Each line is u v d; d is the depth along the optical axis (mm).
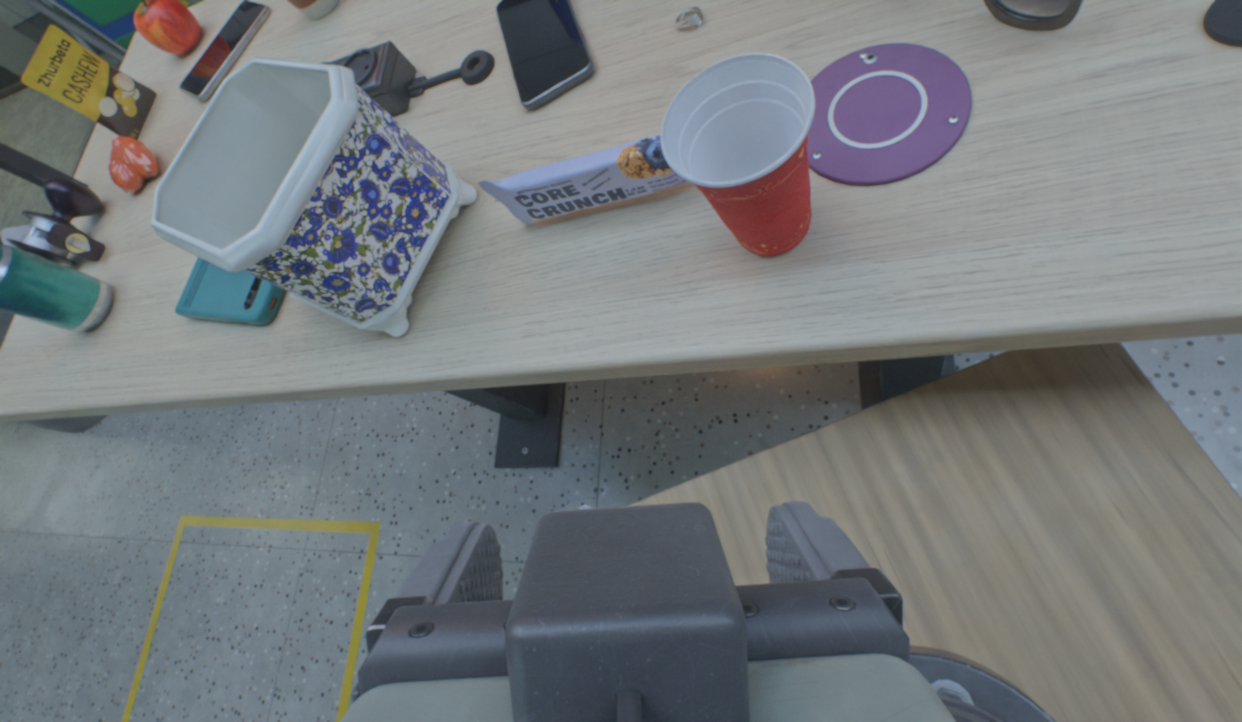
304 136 523
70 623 1982
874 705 87
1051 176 344
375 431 1744
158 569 1905
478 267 495
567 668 77
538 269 469
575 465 1458
